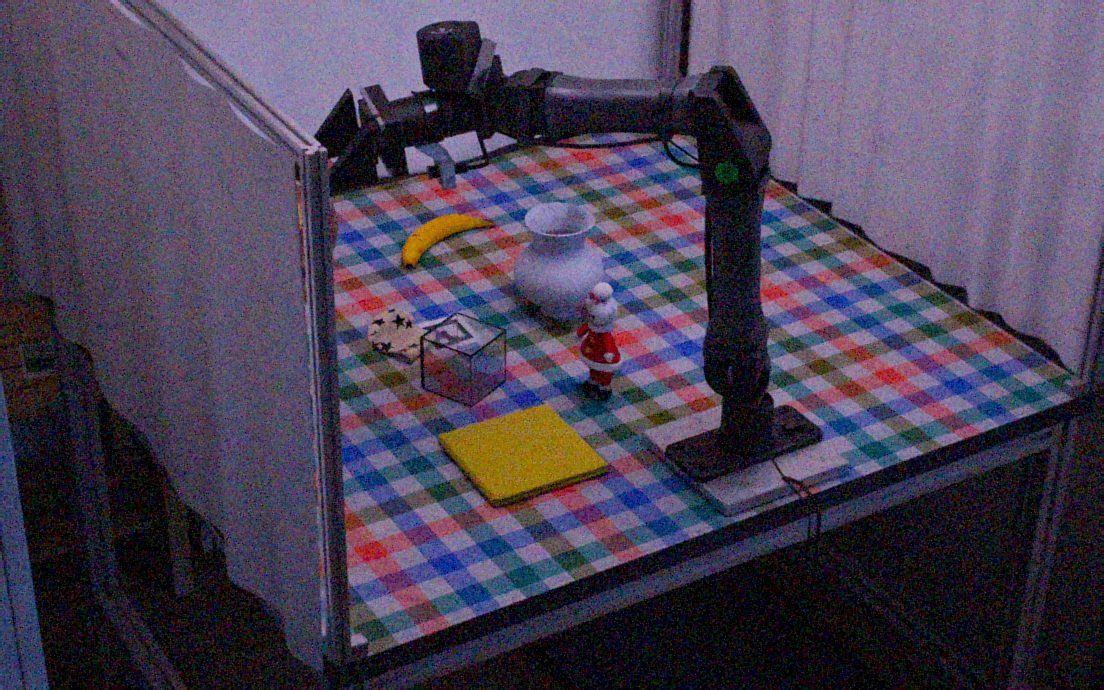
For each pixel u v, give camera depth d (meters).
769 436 2.329
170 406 2.212
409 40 2.901
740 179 2.133
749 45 3.005
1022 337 2.753
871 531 3.208
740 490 2.276
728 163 2.128
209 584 3.354
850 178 2.857
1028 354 2.573
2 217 3.207
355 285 2.711
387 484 2.307
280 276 1.811
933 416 2.444
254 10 2.761
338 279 2.725
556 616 2.194
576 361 2.546
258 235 1.820
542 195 2.951
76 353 2.679
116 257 2.297
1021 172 2.550
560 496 2.290
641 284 2.722
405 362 2.537
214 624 3.263
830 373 2.528
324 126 2.259
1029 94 2.498
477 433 2.375
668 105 2.131
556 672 3.164
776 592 3.346
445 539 2.217
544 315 2.646
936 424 2.429
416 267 2.756
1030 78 2.488
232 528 2.106
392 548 2.201
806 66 2.893
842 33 2.804
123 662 3.067
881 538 3.187
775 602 3.318
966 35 2.559
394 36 2.890
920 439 2.400
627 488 2.305
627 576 2.197
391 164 2.208
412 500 2.280
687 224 2.876
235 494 2.079
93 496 2.907
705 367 2.284
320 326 1.819
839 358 2.560
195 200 1.954
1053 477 2.555
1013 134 2.535
